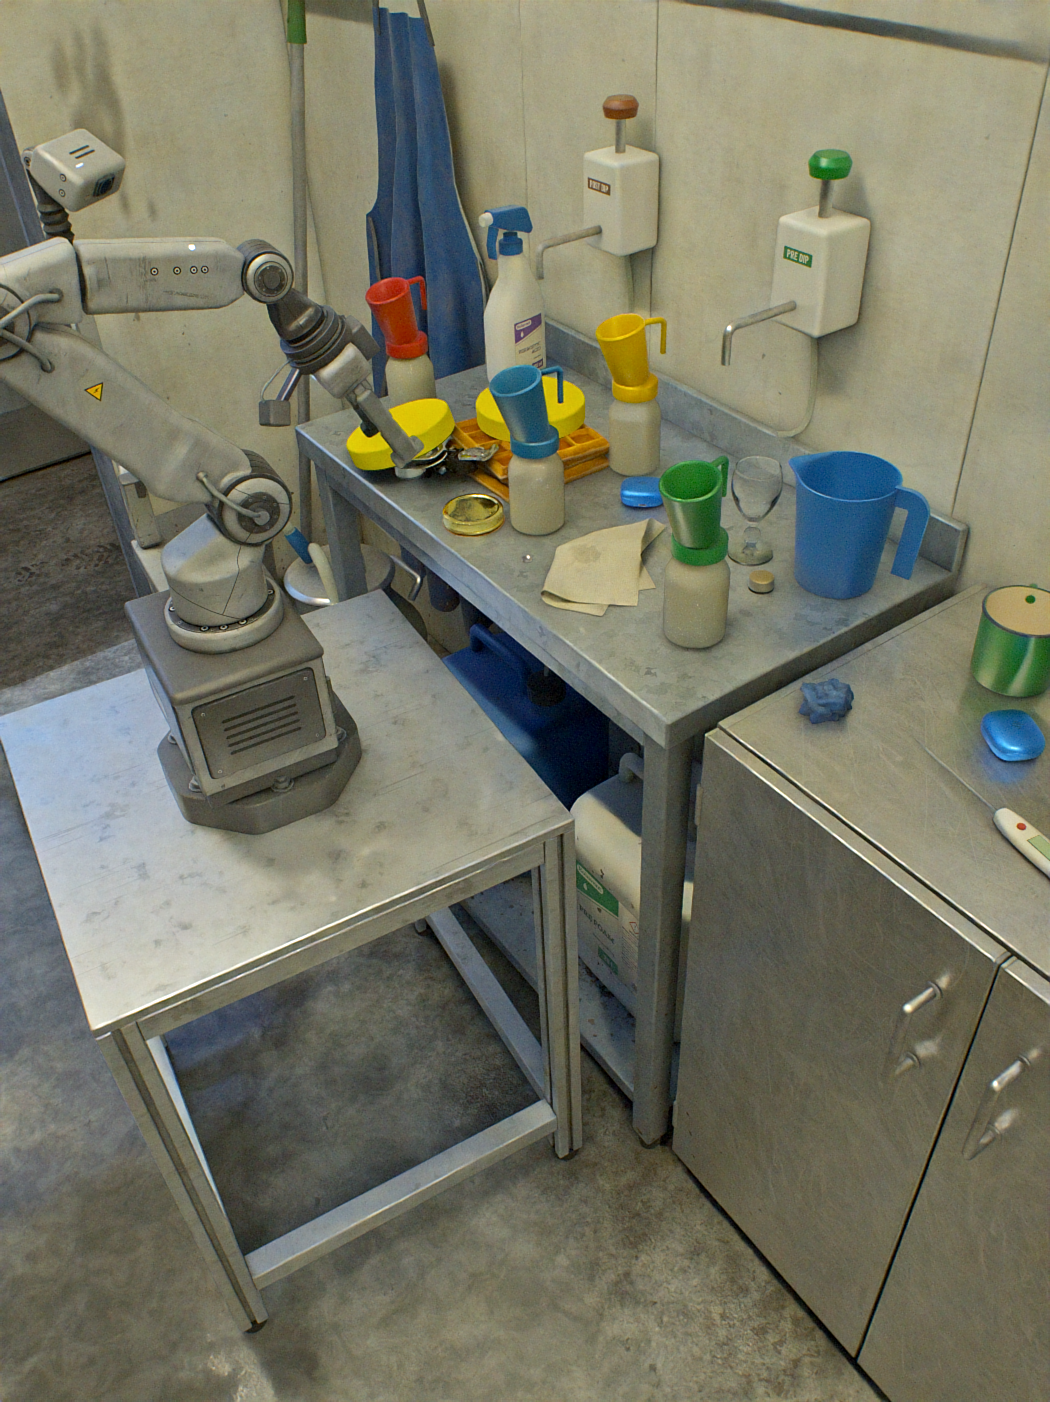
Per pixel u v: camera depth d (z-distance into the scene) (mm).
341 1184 1753
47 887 1254
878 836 1039
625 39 1463
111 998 1138
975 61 1091
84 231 2177
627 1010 1829
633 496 1479
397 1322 1594
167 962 1169
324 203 2356
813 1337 1555
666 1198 1714
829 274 1260
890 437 1367
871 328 1325
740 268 1459
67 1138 1830
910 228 1227
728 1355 1543
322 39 2095
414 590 2289
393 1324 1592
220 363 2471
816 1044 1226
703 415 1609
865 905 1050
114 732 1450
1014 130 1087
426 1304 1611
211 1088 1889
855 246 1261
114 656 2815
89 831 1317
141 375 2384
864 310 1323
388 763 1384
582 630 1297
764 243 1408
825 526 1259
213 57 2149
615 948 1755
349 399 1145
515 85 1685
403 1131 1816
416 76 1765
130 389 1040
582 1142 1789
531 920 1977
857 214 1277
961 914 974
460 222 1874
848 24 1188
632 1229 1680
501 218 1635
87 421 1037
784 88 1289
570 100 1598
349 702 1475
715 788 1185
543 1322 1586
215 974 1155
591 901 1759
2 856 2313
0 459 3479
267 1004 2012
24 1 1933
